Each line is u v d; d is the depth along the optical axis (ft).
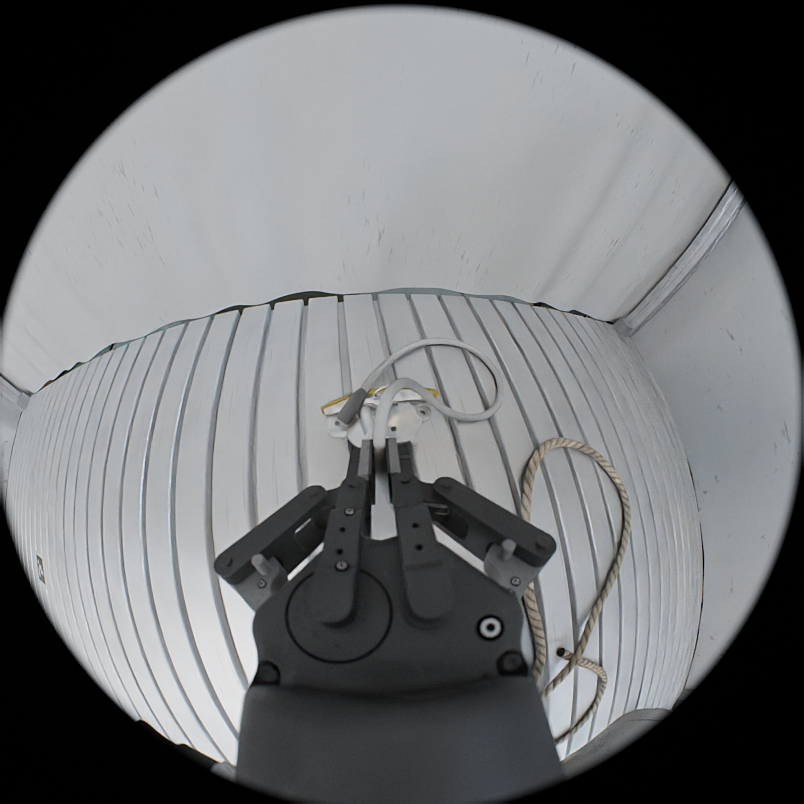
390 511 0.569
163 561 0.363
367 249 0.745
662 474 0.779
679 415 0.976
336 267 0.792
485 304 1.040
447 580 0.165
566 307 1.185
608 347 1.165
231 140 0.238
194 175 0.281
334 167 0.435
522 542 0.213
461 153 0.445
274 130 0.277
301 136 0.324
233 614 0.360
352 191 0.524
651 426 0.920
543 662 0.345
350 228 0.650
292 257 0.731
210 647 0.282
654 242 0.601
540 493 0.643
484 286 1.024
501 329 0.968
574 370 0.949
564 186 0.508
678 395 0.983
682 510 0.681
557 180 0.488
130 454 0.464
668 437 0.927
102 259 0.269
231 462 0.550
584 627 0.420
